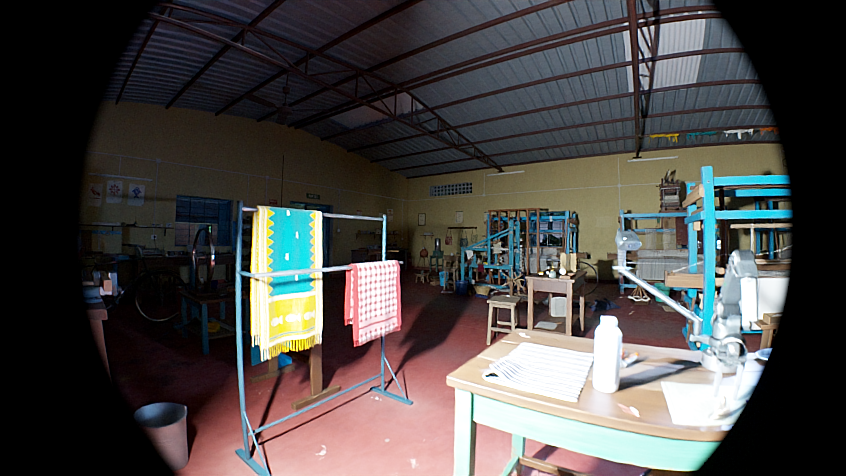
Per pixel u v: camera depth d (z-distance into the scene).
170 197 5.690
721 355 0.702
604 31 3.993
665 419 0.665
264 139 7.393
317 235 1.846
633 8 2.578
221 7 3.025
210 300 2.905
